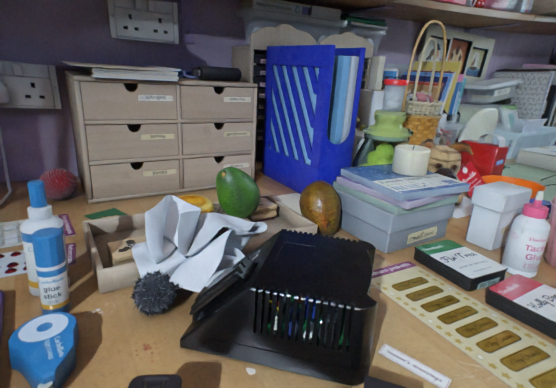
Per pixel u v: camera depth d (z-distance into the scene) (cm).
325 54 73.3
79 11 81.7
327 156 79.7
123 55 88.0
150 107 74.4
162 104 75.4
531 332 44.6
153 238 45.5
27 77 77.5
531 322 45.3
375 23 109.4
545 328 44.3
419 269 56.2
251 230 50.7
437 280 53.6
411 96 104.1
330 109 81.0
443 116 119.9
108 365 36.0
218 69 84.4
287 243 43.8
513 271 56.5
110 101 70.5
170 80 73.4
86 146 70.4
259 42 91.3
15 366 35.4
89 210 70.6
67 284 42.1
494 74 162.4
